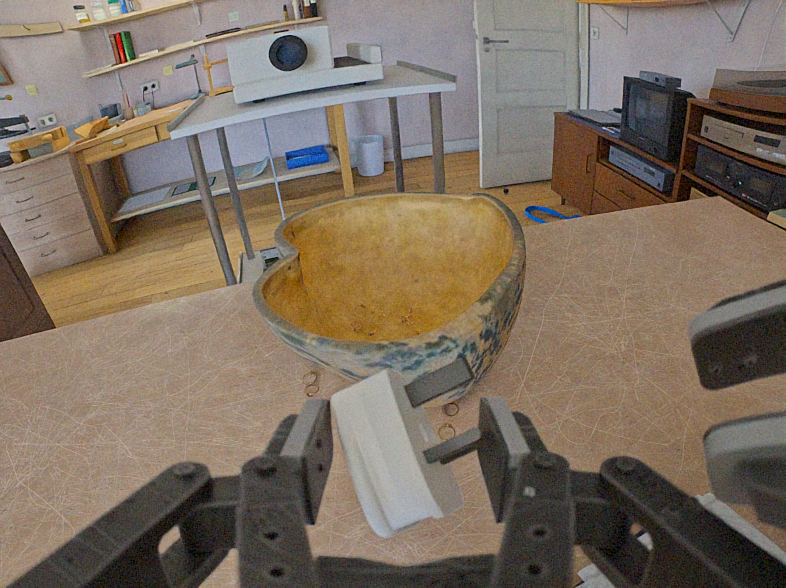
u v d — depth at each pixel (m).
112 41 2.412
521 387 0.517
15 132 2.521
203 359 0.607
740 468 0.062
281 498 0.082
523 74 2.632
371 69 0.728
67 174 2.410
